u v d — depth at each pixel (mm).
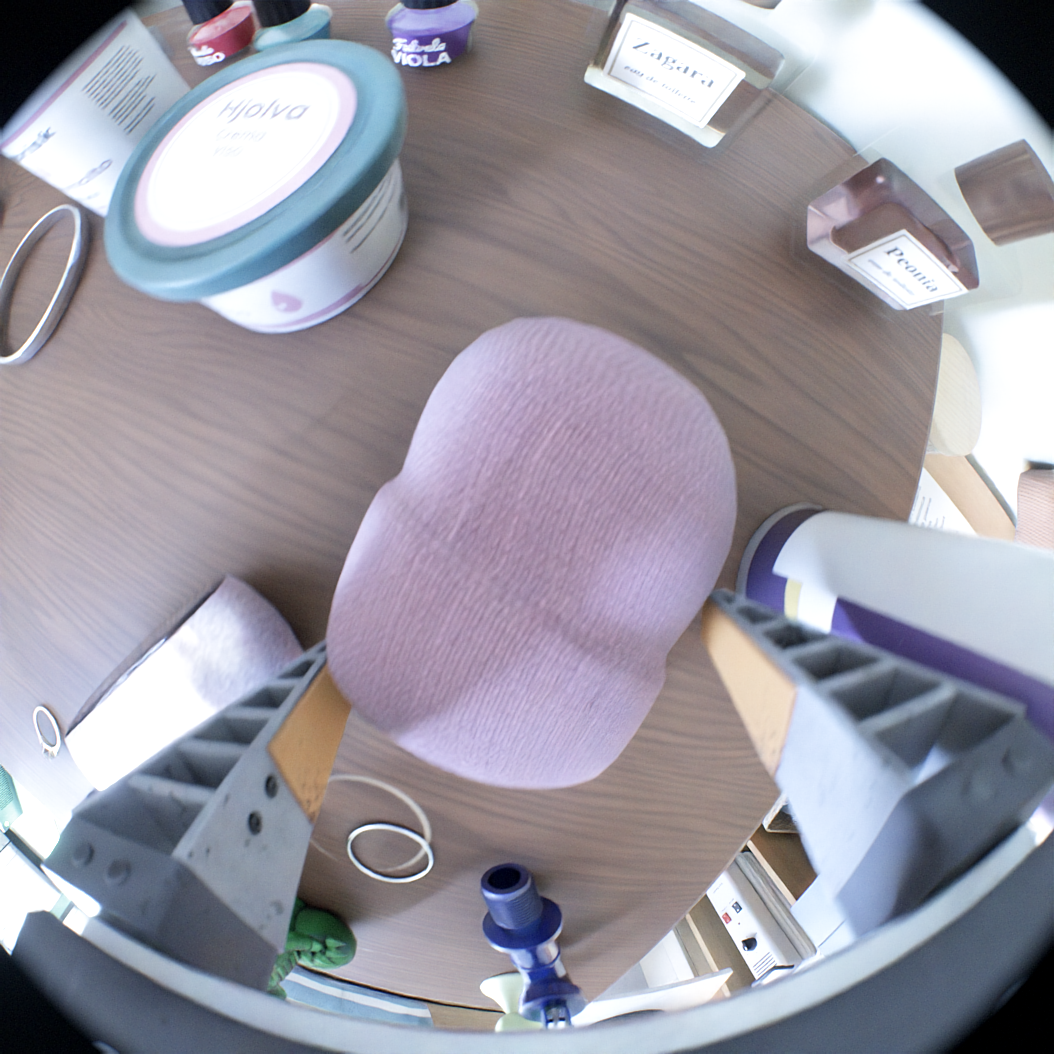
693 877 152
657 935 157
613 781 138
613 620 74
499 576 70
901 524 87
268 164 57
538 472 67
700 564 76
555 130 108
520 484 68
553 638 71
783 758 63
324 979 805
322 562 119
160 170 53
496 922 123
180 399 108
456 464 70
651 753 138
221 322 106
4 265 78
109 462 106
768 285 122
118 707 77
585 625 73
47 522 104
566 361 69
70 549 107
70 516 106
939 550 68
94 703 78
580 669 72
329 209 61
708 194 115
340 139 59
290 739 66
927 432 136
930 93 61
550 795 137
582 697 74
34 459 100
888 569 78
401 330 113
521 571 70
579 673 72
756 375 125
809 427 129
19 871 705
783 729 62
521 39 99
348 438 116
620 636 75
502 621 69
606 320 119
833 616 90
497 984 147
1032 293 112
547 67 102
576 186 112
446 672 70
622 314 119
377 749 128
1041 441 205
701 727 139
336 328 111
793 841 1030
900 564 75
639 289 118
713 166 114
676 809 144
